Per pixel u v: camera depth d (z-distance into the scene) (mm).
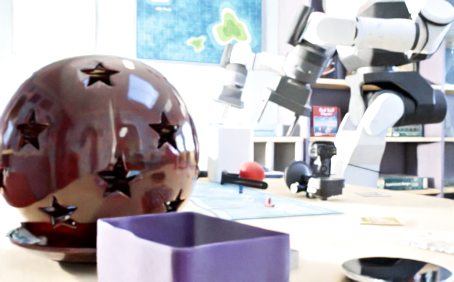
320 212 849
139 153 478
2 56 2793
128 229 376
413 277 430
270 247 304
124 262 321
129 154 473
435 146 3631
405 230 707
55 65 510
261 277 302
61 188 465
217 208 888
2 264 513
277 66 1973
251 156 1384
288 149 3207
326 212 850
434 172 3639
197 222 399
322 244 614
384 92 1540
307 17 1163
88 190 466
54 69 503
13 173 480
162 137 656
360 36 1139
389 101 1519
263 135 3043
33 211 483
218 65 3283
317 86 3443
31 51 2836
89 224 482
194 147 541
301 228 718
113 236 334
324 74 3368
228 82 1960
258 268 300
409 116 1571
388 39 1164
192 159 534
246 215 814
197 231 399
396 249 590
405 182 3500
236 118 3356
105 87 485
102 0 3001
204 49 3243
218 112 3304
